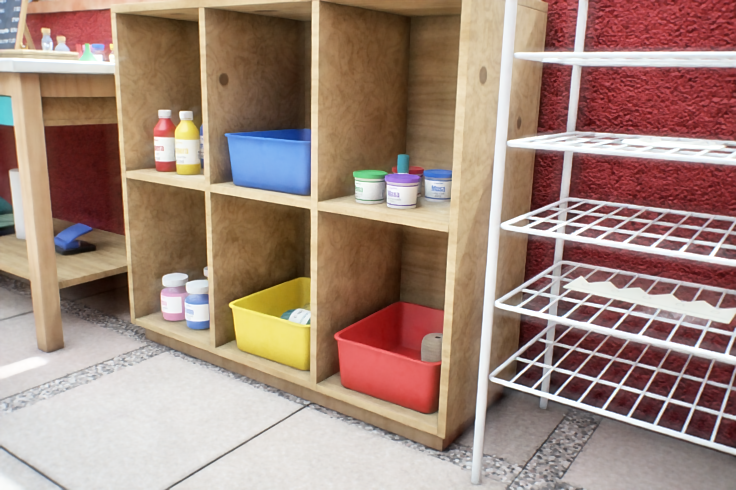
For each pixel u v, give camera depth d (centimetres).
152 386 155.6
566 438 137.8
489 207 126.5
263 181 145.5
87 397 149.5
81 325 192.0
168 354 173.8
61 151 254.5
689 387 134.8
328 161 135.0
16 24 227.3
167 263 186.3
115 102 182.5
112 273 187.6
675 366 135.6
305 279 181.2
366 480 121.2
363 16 137.0
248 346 158.3
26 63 153.4
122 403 147.2
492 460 129.0
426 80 153.0
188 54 180.8
